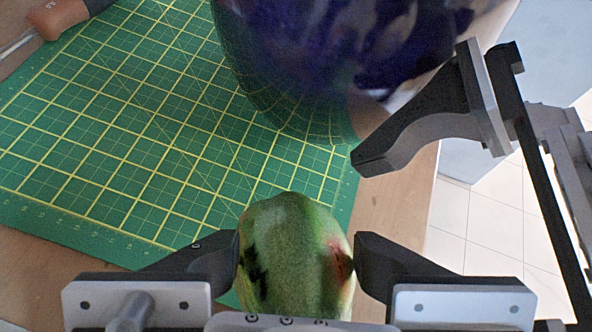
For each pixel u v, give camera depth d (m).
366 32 0.193
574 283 0.142
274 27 0.209
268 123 0.353
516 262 1.312
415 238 0.323
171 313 0.120
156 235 0.282
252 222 0.204
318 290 0.173
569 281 0.142
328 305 0.171
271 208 0.208
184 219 0.292
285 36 0.208
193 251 0.166
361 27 0.191
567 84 1.012
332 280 0.179
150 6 0.402
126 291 0.118
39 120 0.312
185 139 0.328
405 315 0.122
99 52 0.358
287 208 0.204
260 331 0.102
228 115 0.349
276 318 0.105
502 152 0.198
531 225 1.403
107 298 0.118
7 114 0.309
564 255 0.147
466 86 0.179
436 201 1.380
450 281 0.126
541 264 1.327
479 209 1.396
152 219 0.287
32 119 0.311
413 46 0.199
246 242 0.197
